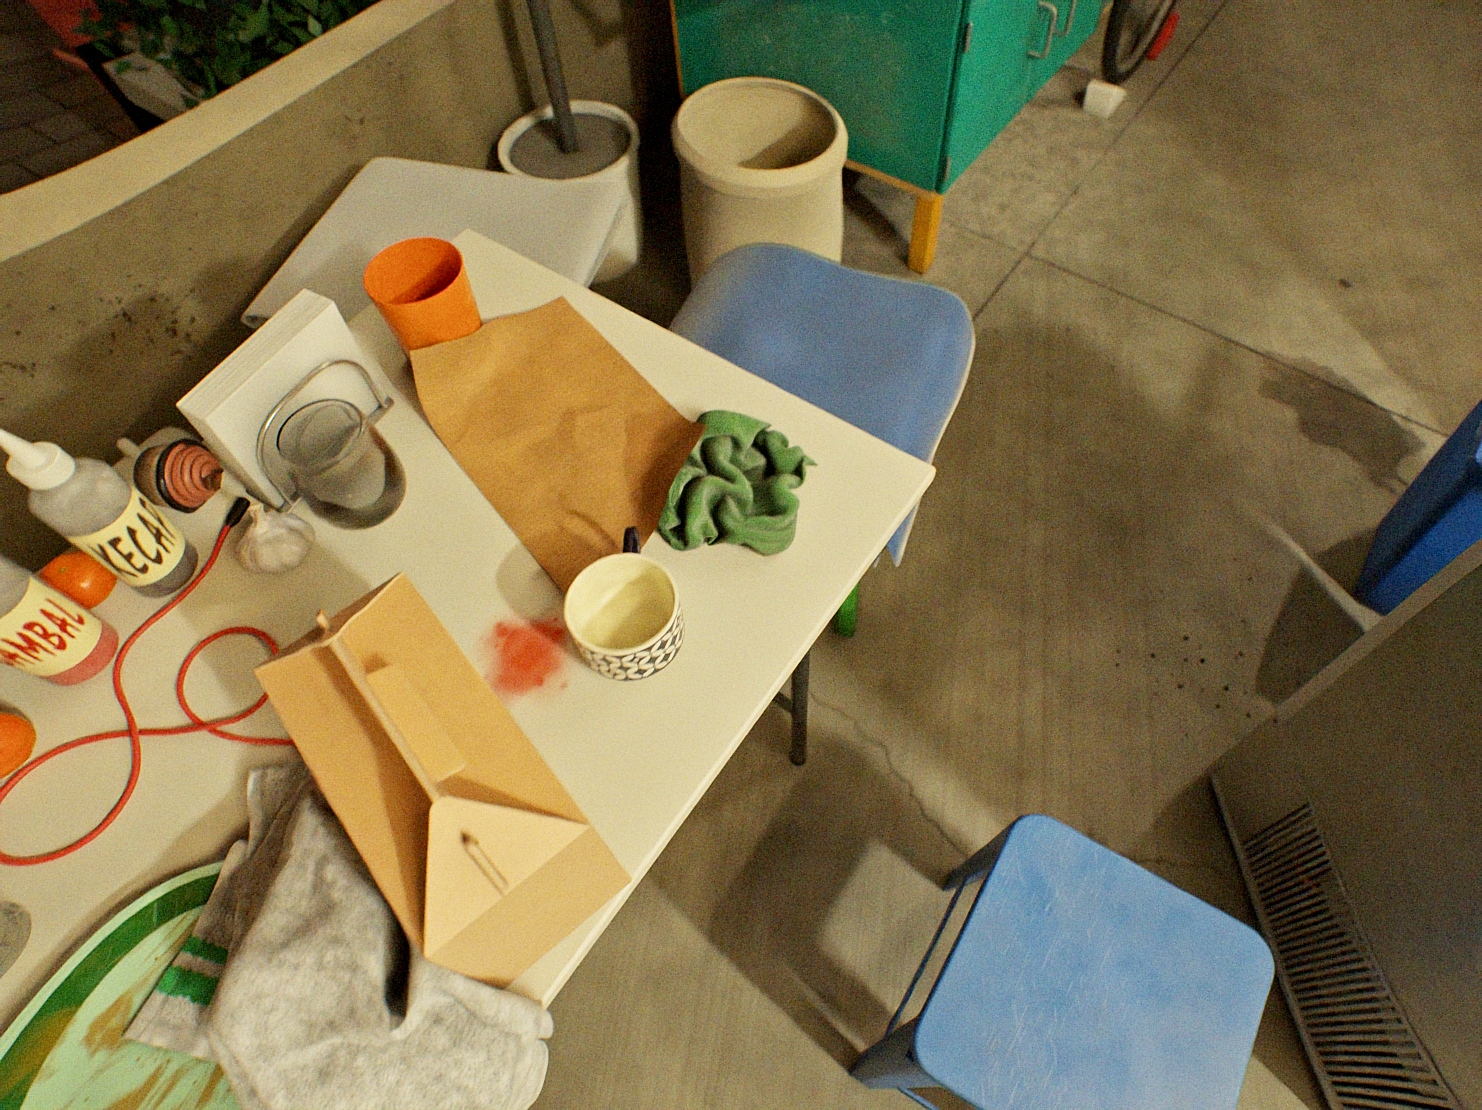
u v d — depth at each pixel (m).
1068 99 2.353
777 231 1.639
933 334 1.285
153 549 0.715
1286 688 1.477
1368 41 2.464
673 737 0.683
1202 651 1.515
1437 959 0.944
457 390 0.856
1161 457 1.730
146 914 0.609
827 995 1.255
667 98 2.283
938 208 1.880
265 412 0.742
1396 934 0.994
